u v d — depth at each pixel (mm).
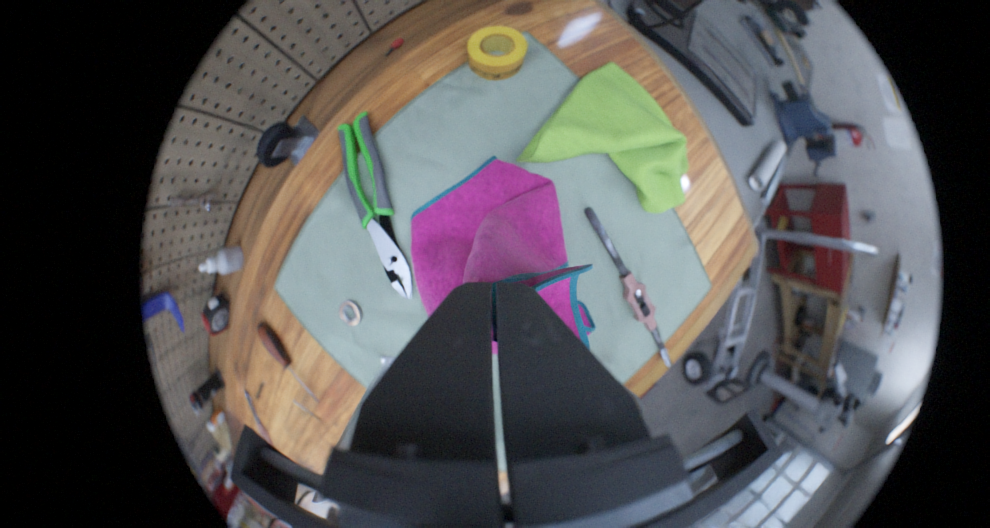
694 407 1837
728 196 314
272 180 189
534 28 204
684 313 332
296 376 209
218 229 134
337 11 89
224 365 184
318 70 162
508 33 176
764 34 244
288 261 195
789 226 1386
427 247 225
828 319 1138
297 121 182
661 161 233
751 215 362
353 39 153
